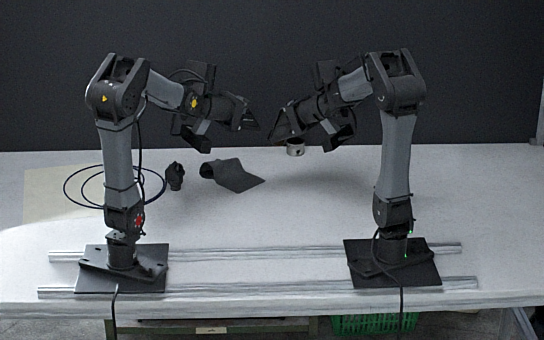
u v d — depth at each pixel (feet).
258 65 7.501
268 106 7.681
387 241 5.802
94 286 5.673
